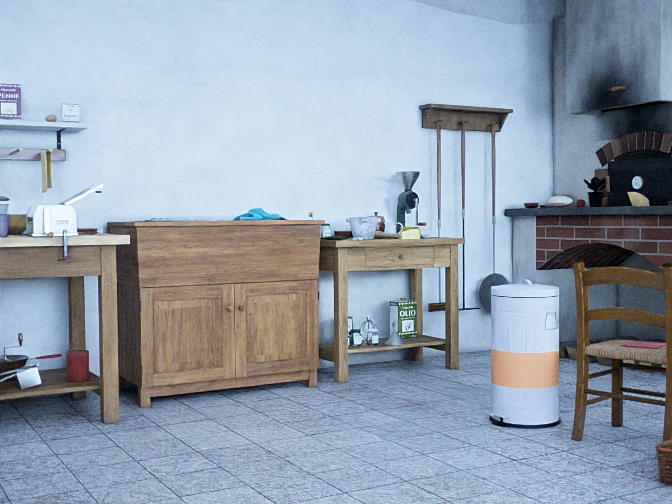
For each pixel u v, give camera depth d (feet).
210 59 16.099
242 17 16.394
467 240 19.189
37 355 14.727
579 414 11.713
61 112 14.800
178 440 11.894
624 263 20.225
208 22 16.059
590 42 18.003
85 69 14.977
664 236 16.097
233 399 14.537
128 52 15.339
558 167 20.195
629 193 16.827
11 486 9.910
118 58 15.254
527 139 19.962
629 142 18.287
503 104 19.584
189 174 15.967
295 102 16.996
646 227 16.456
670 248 15.987
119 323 14.955
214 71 16.146
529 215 18.968
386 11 17.967
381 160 18.013
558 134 20.166
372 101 17.858
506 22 19.540
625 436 11.883
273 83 16.749
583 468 10.409
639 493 9.458
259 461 10.832
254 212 15.173
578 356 11.768
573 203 19.807
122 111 15.316
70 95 14.866
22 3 14.437
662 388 15.127
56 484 9.969
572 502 9.180
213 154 16.189
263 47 16.626
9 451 11.407
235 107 16.377
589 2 17.997
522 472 10.268
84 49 14.957
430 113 18.257
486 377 16.305
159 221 13.887
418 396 14.640
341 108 17.506
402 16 18.164
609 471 10.273
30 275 12.286
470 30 19.055
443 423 12.726
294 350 15.222
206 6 16.031
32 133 14.577
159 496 9.505
